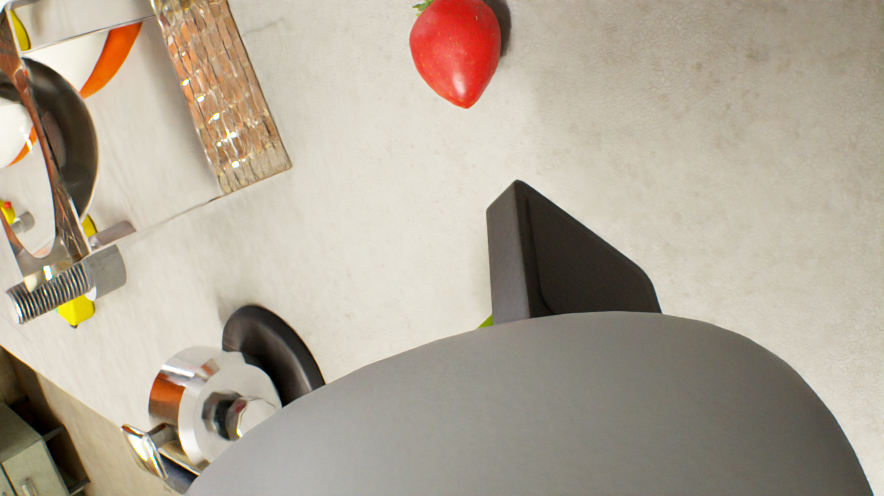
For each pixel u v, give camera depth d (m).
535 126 0.181
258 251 0.271
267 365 0.280
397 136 0.209
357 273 0.241
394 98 0.205
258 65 0.234
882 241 0.138
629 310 0.066
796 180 0.146
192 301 0.319
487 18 0.163
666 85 0.156
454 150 0.199
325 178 0.234
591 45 0.164
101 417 2.751
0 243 0.497
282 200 0.251
